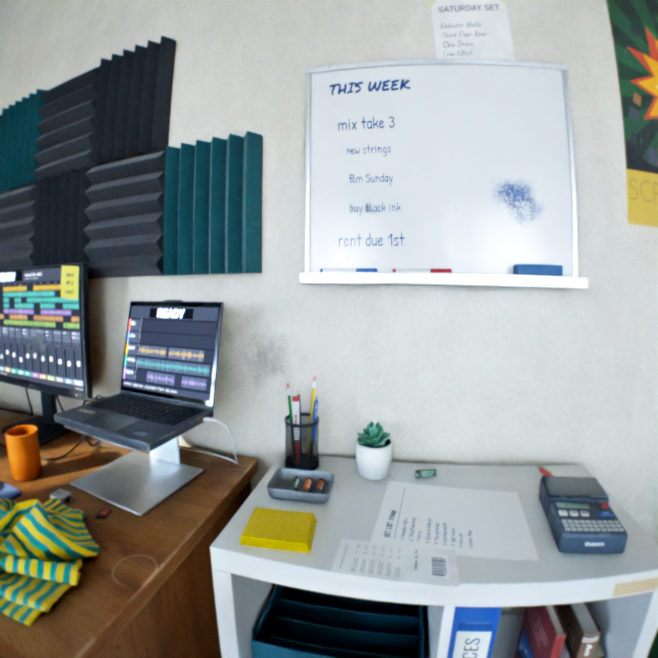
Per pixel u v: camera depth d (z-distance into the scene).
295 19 0.874
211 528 0.721
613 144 0.715
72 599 0.412
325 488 0.735
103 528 0.587
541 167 0.754
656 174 0.690
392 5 0.816
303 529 0.573
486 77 0.768
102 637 0.373
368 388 0.885
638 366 0.729
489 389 0.820
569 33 0.719
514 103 0.758
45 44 1.091
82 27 1.042
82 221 1.019
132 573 0.491
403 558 0.518
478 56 0.778
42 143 1.060
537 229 0.765
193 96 0.950
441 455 0.853
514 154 0.766
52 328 0.918
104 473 0.775
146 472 0.805
